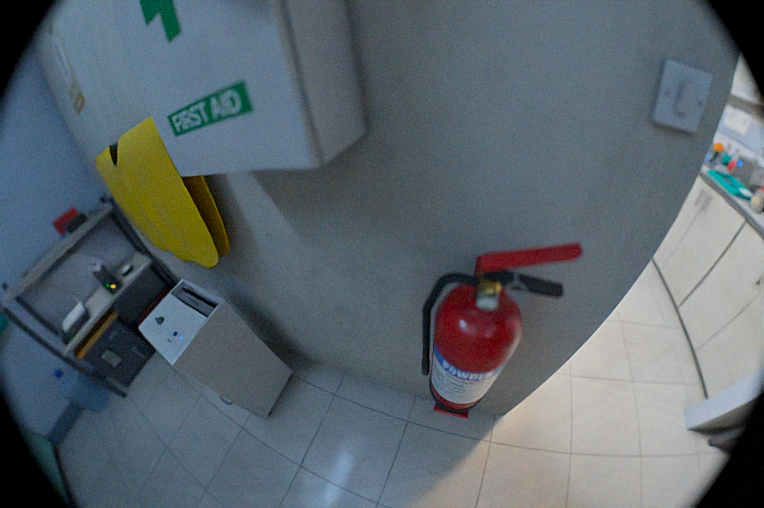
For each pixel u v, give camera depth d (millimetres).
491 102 256
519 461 783
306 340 1111
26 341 676
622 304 1220
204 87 216
